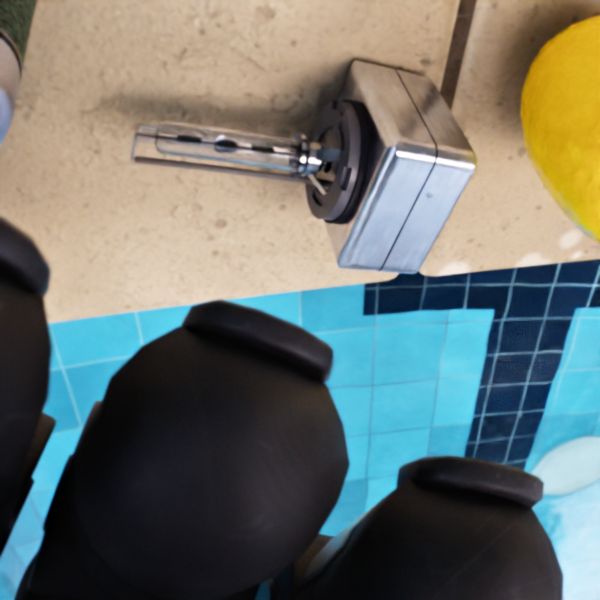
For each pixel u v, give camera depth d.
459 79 0.203
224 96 0.178
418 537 0.051
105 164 0.182
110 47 0.156
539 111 0.171
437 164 0.165
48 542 0.057
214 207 0.207
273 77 0.179
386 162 0.161
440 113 0.177
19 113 0.161
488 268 0.274
